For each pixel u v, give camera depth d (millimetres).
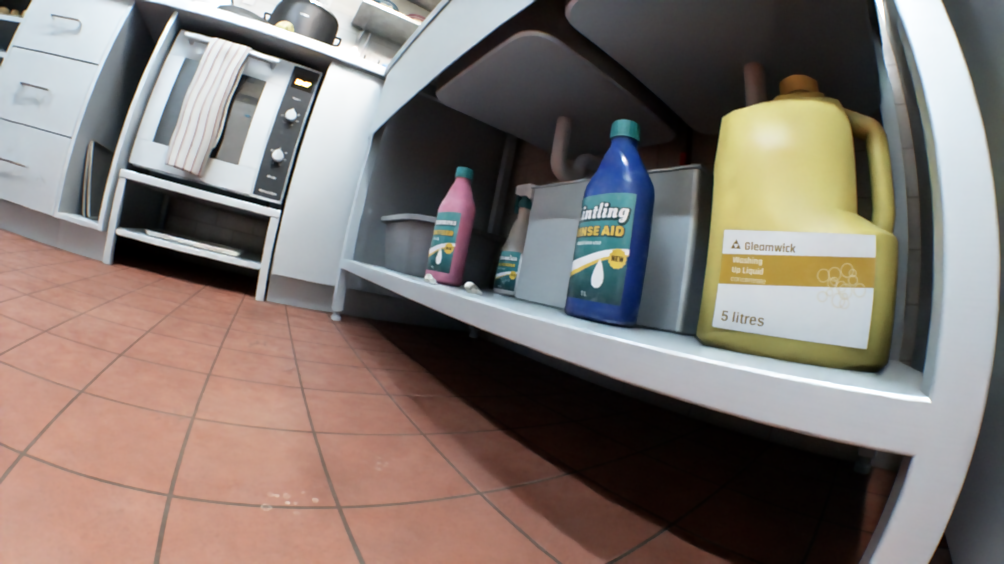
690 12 401
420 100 1336
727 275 289
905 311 413
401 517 267
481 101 809
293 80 1105
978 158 81
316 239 1136
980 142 79
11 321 187
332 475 300
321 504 248
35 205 503
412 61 904
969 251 85
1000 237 98
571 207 645
